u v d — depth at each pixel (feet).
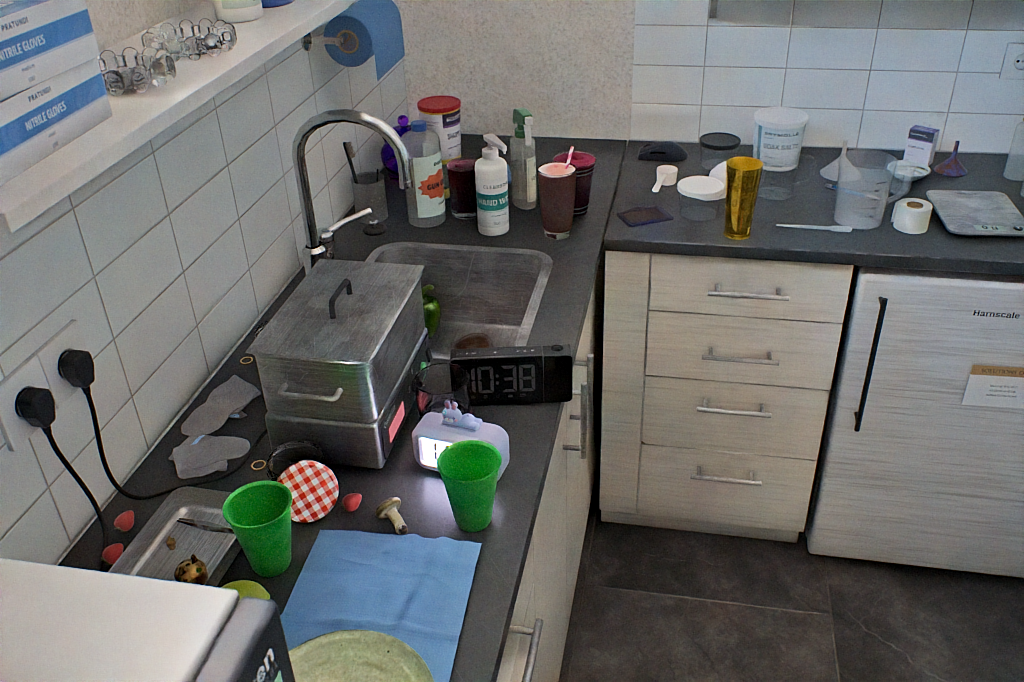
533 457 4.421
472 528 3.981
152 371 4.547
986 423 6.620
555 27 7.679
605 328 6.872
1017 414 6.533
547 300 5.697
